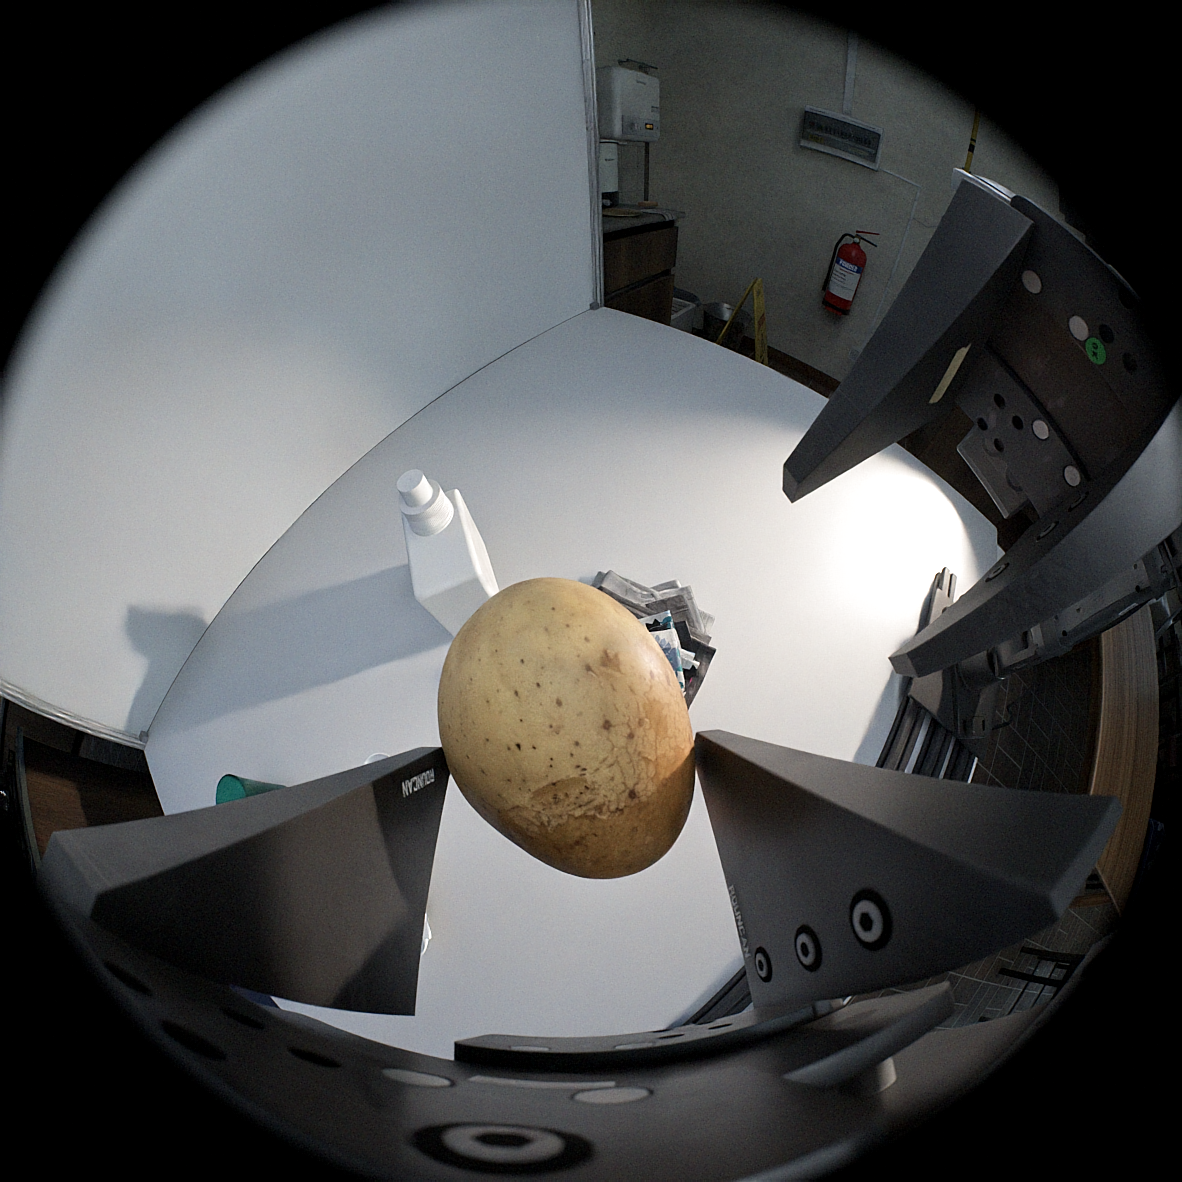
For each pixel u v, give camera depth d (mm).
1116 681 290
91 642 240
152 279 120
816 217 1004
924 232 685
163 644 388
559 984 272
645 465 553
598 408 616
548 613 78
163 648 390
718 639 436
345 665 439
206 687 424
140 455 244
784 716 392
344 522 540
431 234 402
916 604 438
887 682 396
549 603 80
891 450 574
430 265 448
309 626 464
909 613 433
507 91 225
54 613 159
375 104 143
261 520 490
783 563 475
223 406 330
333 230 284
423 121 214
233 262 205
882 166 538
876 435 72
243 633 464
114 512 235
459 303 547
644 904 314
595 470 552
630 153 1064
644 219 854
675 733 81
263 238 214
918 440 1379
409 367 565
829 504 516
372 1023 222
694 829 348
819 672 410
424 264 439
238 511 442
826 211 941
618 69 433
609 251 891
